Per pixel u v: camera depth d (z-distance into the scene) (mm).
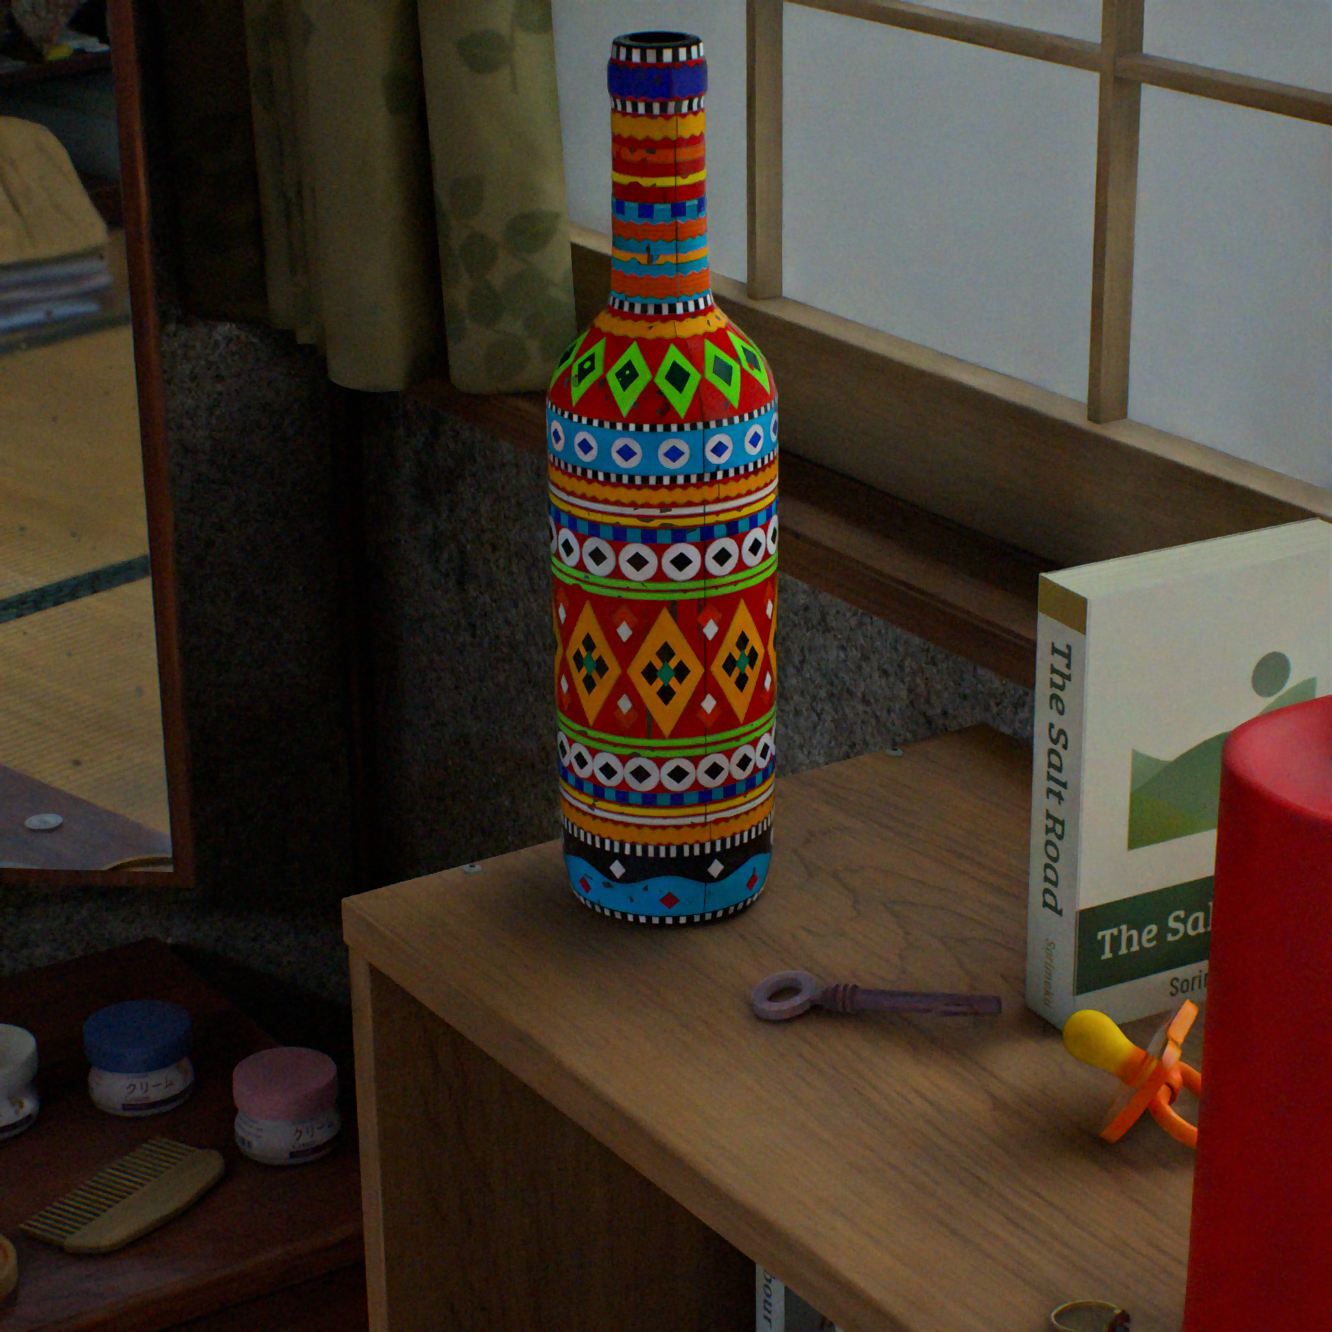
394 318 1475
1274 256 1198
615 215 1028
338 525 1780
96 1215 1488
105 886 1771
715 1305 1260
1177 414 1263
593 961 1068
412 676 1769
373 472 1757
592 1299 1222
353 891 1865
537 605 1629
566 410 1035
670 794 1067
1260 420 1223
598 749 1070
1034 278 1321
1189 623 981
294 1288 1483
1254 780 753
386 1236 1157
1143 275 1263
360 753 1824
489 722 1702
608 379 1025
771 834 1105
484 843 1738
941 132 1353
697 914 1089
